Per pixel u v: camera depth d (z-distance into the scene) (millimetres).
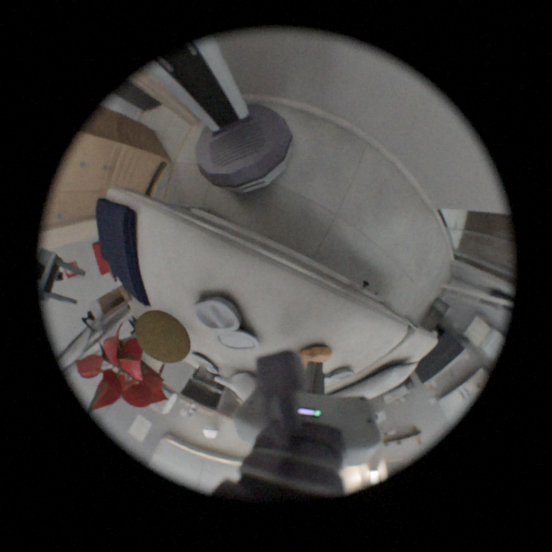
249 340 142
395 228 583
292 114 382
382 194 520
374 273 728
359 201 573
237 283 132
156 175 555
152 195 637
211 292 139
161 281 146
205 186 626
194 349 227
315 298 134
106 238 118
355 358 172
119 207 87
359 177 512
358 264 721
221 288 135
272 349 167
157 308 185
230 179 420
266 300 136
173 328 155
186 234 122
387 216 567
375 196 537
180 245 124
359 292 184
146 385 92
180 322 181
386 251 656
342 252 707
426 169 212
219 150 340
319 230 676
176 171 573
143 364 141
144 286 165
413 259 630
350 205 593
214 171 382
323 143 460
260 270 129
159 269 138
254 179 452
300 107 330
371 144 377
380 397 737
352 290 172
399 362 207
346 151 456
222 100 134
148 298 179
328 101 222
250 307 140
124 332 443
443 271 578
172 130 388
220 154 348
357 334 147
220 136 309
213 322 150
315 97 222
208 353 217
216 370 240
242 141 322
